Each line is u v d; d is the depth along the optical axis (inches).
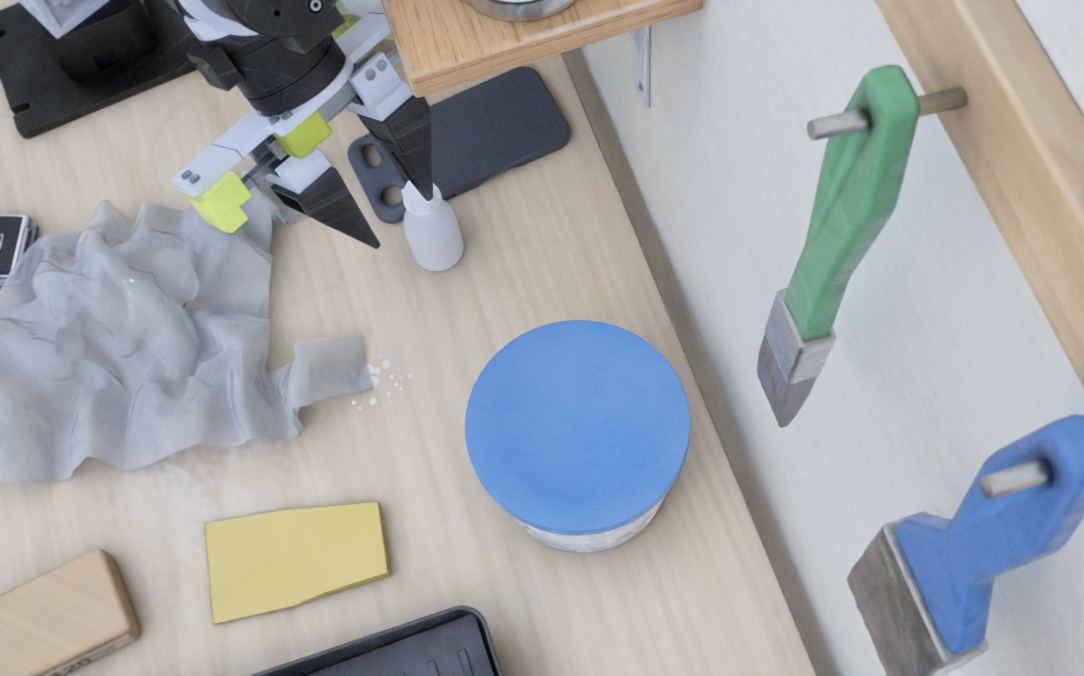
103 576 33.59
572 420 31.52
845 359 23.96
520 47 24.49
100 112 40.59
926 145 17.08
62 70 40.84
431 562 34.26
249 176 26.22
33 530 35.33
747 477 37.44
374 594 34.02
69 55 39.35
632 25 25.00
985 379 17.71
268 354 36.93
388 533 34.65
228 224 25.41
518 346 32.29
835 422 26.08
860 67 18.47
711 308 34.58
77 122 40.50
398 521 34.76
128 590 34.50
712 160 29.03
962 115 14.27
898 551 17.05
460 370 36.34
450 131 39.01
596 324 32.38
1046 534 12.70
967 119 14.18
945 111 14.67
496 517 34.62
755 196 26.44
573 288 37.10
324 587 33.78
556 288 37.13
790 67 21.54
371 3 41.43
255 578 34.18
